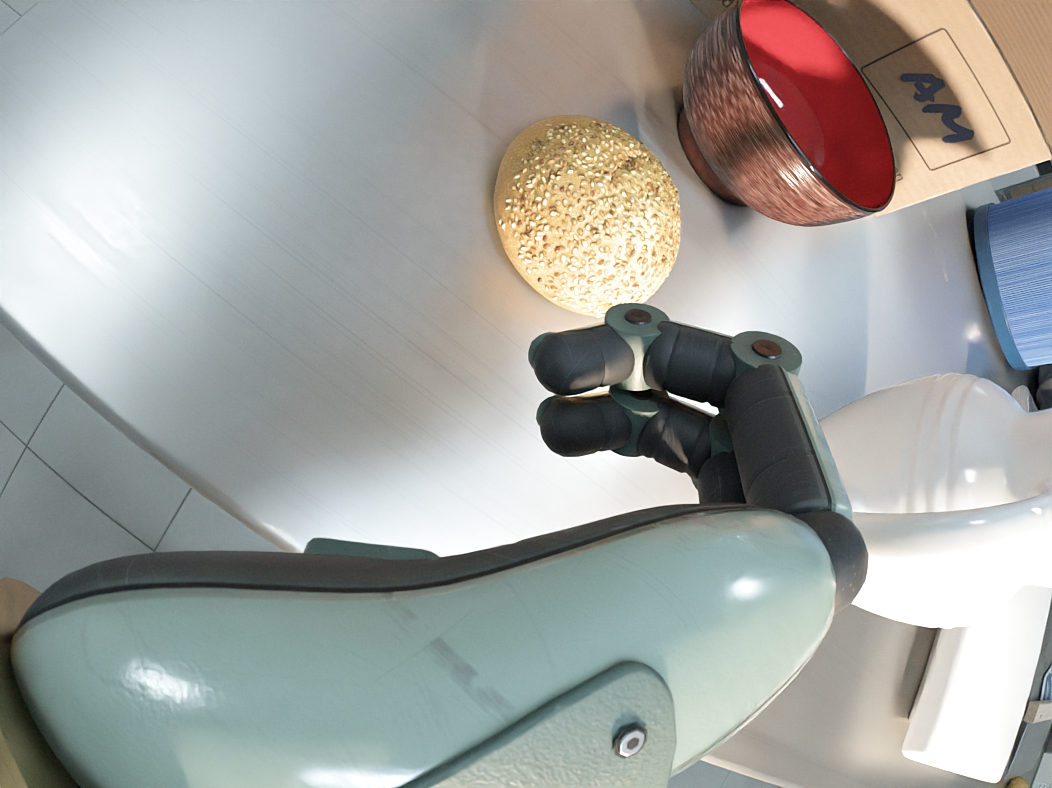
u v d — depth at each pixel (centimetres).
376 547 5.3
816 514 6.8
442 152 18.7
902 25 21.2
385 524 16.7
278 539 15.2
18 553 66.8
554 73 21.4
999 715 34.6
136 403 13.4
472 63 19.6
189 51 14.3
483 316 18.9
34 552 68.5
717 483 9.9
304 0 16.4
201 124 14.6
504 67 20.2
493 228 19.4
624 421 10.9
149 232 13.8
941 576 16.2
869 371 30.3
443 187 18.6
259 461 15.1
